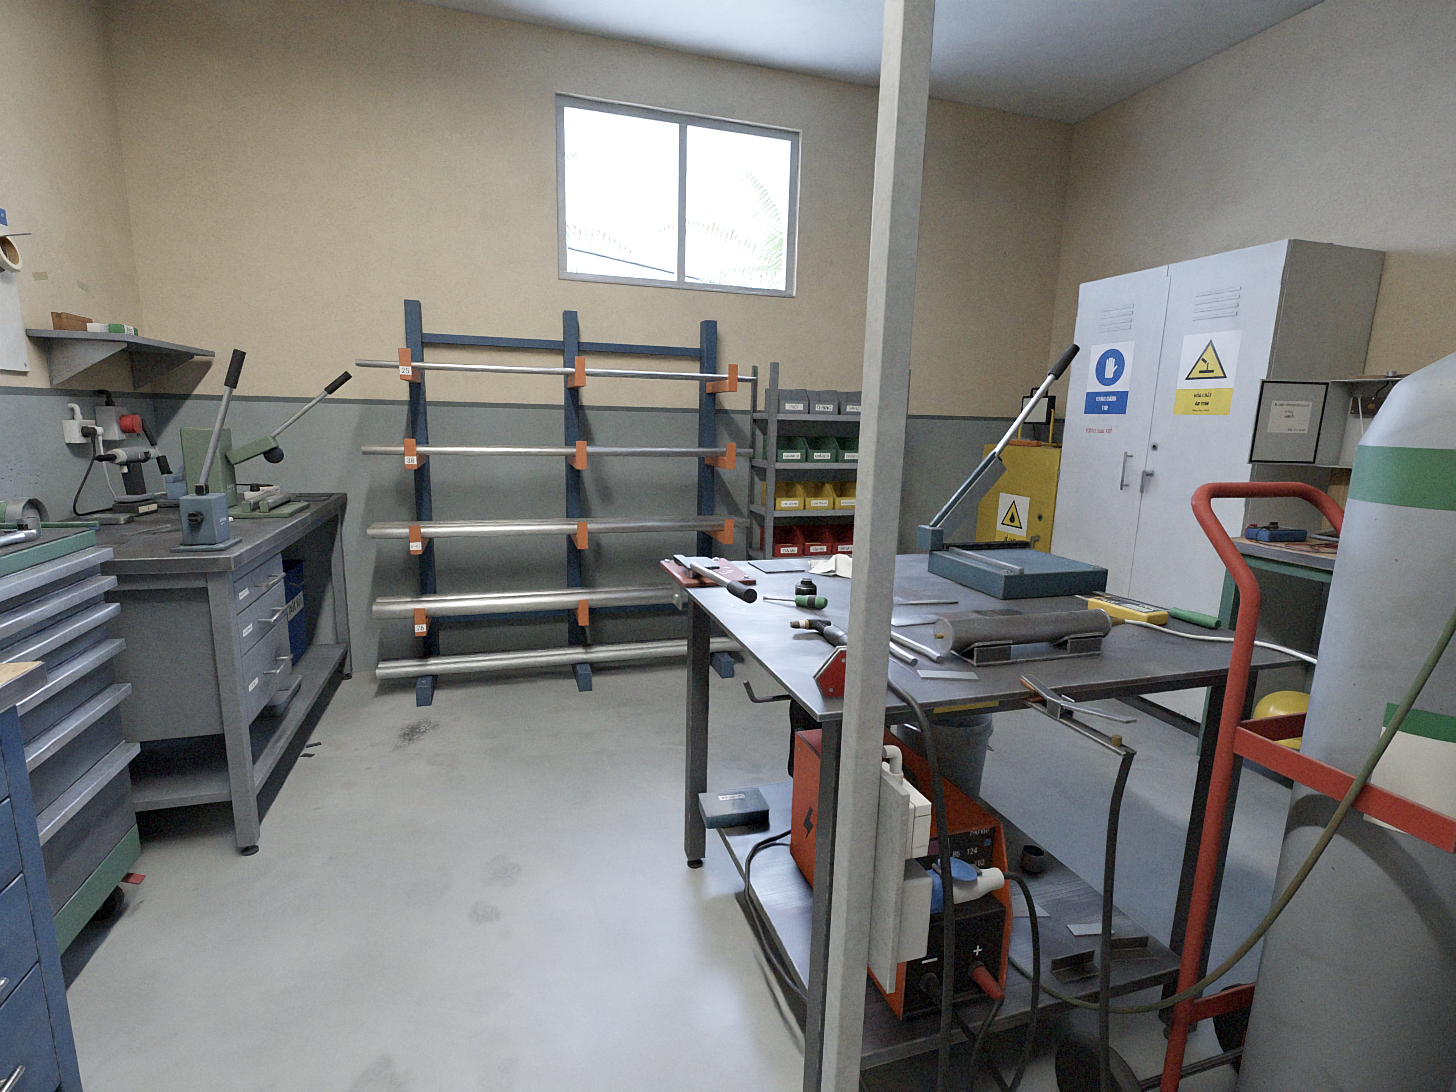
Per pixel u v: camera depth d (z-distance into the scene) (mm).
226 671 1888
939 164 3806
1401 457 864
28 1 2233
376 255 3094
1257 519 2677
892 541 850
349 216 3037
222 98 2833
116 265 2701
